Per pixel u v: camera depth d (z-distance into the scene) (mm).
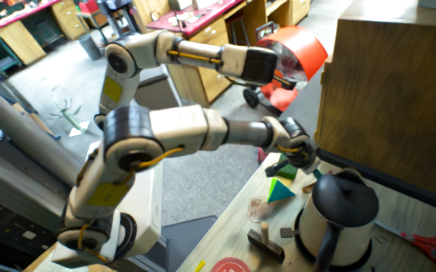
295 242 612
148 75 1864
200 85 2275
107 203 413
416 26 413
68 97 3432
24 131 519
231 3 2089
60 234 446
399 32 435
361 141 661
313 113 914
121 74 549
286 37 1615
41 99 3608
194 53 458
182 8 2233
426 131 523
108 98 645
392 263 533
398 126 559
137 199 640
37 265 1283
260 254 612
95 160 379
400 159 616
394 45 455
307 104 955
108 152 320
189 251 1257
